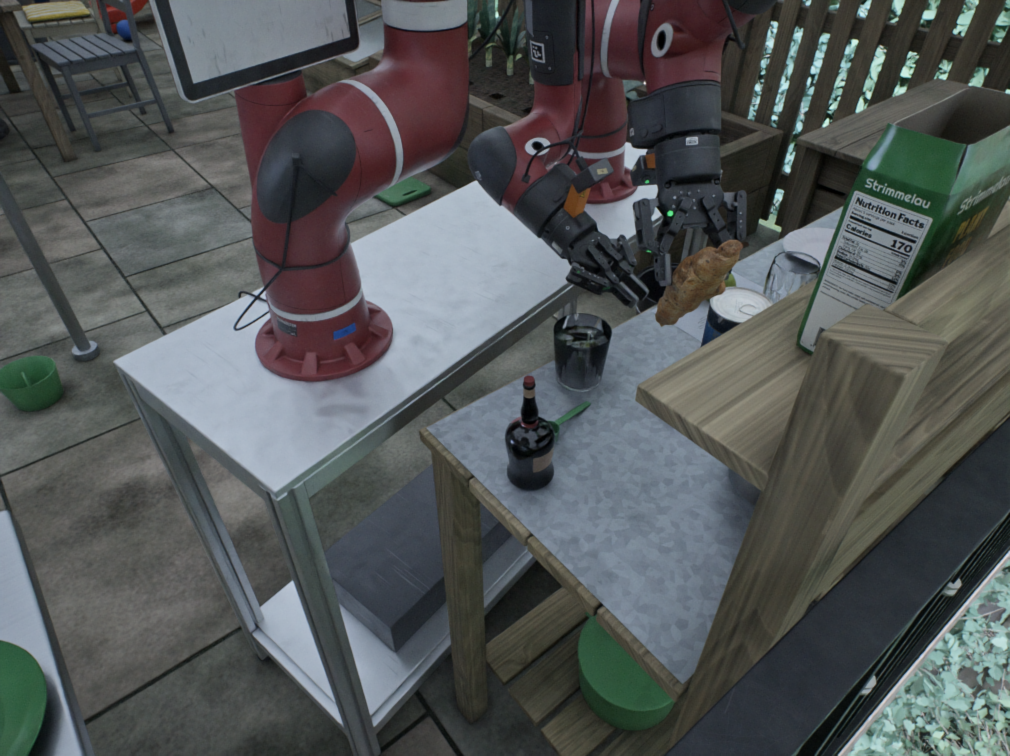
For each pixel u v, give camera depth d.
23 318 2.619
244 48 0.751
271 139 0.811
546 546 0.804
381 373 1.007
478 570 1.149
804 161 1.941
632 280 1.009
